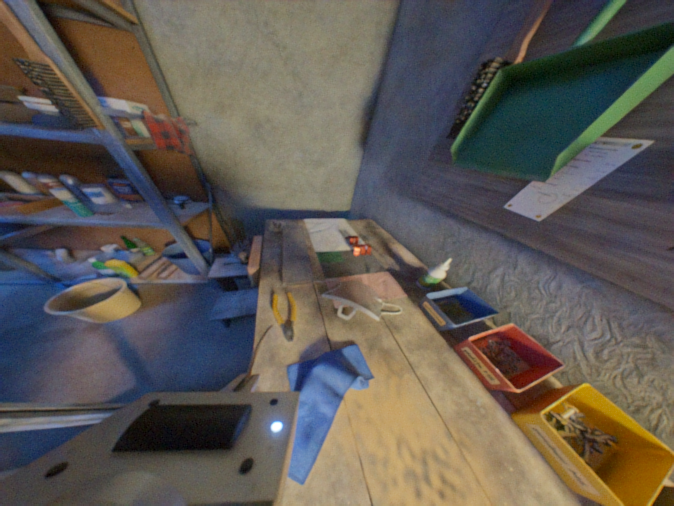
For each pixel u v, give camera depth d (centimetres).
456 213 50.1
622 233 25.4
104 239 131.6
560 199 30.9
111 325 101.1
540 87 31.1
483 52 39.7
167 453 8.8
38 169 92.6
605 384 29.5
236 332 107.1
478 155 40.3
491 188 41.1
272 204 126.6
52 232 122.5
